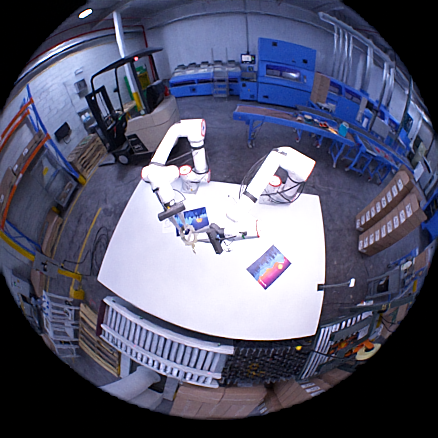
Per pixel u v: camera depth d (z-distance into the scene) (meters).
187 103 5.121
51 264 0.938
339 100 2.207
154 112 2.098
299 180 0.674
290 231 1.017
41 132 1.248
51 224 1.930
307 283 0.756
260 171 0.696
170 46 4.446
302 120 2.293
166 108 2.198
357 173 2.406
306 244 0.934
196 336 0.792
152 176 0.562
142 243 1.053
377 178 2.214
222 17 2.917
